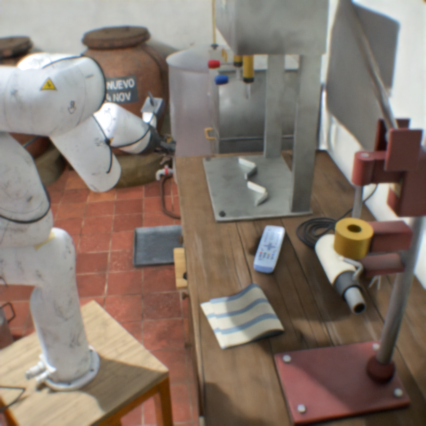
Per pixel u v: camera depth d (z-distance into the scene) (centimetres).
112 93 316.5
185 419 187.9
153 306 245.2
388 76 130.4
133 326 233.1
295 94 182.6
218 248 133.5
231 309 111.9
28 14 360.1
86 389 92.9
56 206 331.4
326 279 121.3
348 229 77.1
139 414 189.9
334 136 178.6
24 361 98.7
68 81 61.3
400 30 120.0
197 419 187.8
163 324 234.2
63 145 84.6
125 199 337.7
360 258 75.0
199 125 232.1
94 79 69.4
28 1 355.1
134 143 99.5
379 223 77.2
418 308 110.8
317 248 125.7
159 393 98.1
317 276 122.4
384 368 90.2
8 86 59.4
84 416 87.4
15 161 64.6
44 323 85.5
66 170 378.8
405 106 122.2
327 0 115.9
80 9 363.9
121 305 245.9
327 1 116.0
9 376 95.0
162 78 333.4
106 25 372.6
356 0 146.0
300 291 117.7
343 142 169.8
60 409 88.5
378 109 139.1
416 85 115.2
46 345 88.7
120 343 103.6
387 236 74.7
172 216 315.2
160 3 369.1
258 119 186.1
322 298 115.3
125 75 314.9
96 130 86.6
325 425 85.3
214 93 192.9
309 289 118.3
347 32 156.5
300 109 130.6
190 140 238.3
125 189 349.9
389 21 125.6
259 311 108.4
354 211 73.8
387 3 125.3
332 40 171.2
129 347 102.6
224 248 133.5
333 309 111.9
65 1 359.2
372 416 86.3
